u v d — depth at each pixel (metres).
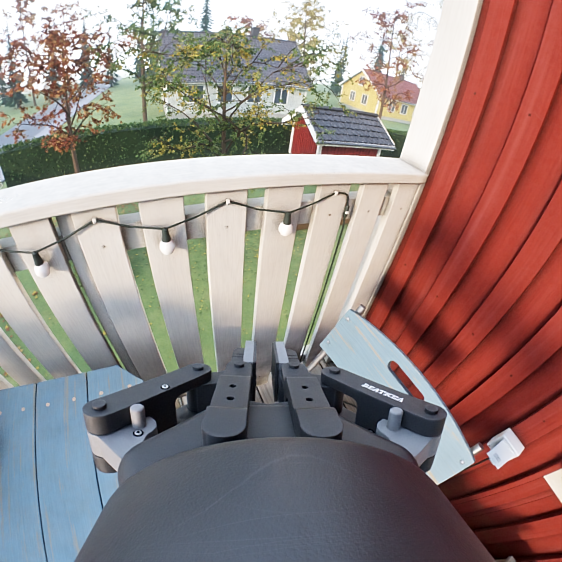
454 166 0.698
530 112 0.457
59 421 0.449
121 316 0.674
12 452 0.361
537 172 0.499
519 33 0.412
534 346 0.551
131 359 0.798
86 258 0.531
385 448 0.069
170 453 0.062
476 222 0.673
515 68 0.461
